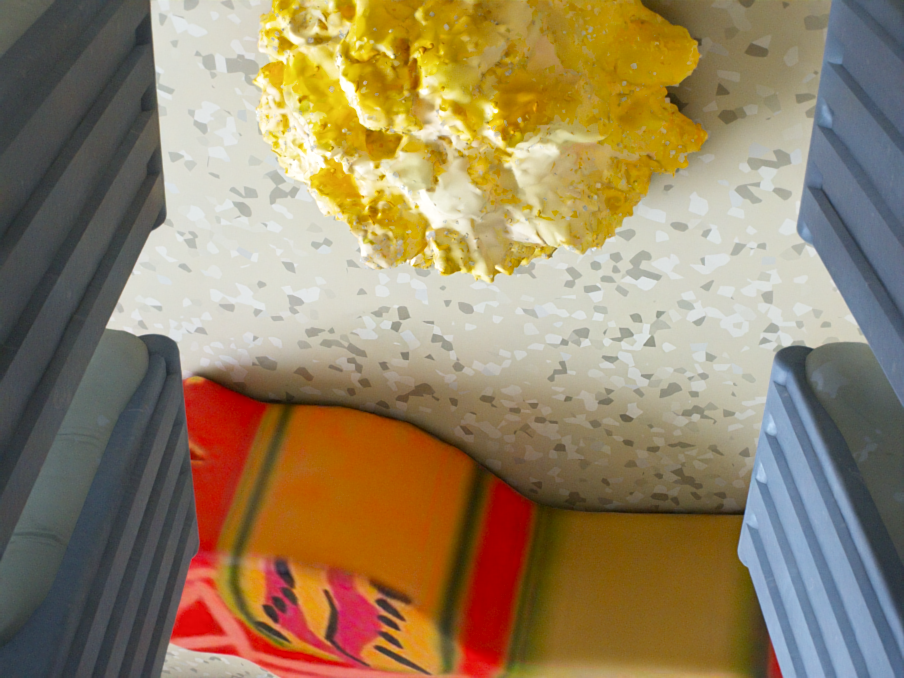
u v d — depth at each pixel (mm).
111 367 92
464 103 141
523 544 233
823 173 87
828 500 86
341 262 202
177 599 99
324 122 149
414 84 143
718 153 171
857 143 82
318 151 150
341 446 223
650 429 219
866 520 82
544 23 141
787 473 96
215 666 331
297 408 230
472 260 157
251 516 216
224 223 201
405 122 143
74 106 68
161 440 92
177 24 172
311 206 194
